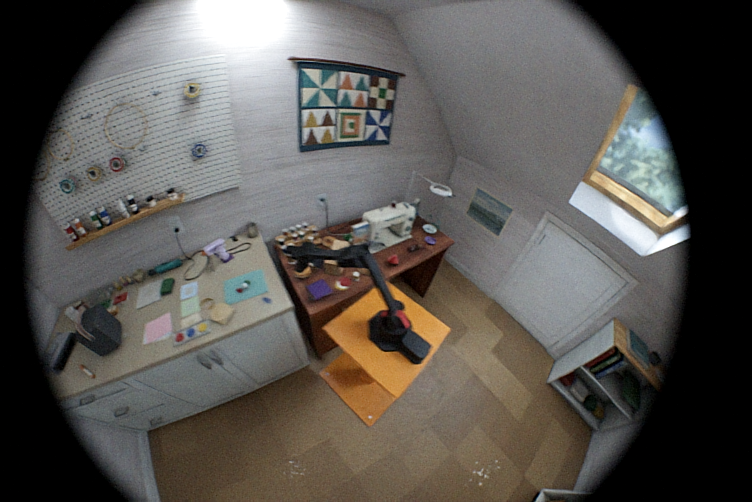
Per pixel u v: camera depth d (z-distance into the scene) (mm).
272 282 877
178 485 608
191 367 693
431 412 1207
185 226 886
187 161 698
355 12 644
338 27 672
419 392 1324
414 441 1057
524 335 1672
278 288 856
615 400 702
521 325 1764
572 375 1155
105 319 475
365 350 806
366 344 826
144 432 755
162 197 706
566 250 1221
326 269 1131
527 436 970
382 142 1282
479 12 444
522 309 1724
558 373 1194
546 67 462
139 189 612
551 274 1386
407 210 1316
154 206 658
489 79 757
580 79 384
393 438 1076
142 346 544
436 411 1211
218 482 709
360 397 1279
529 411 1116
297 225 1282
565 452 789
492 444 979
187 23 369
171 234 854
